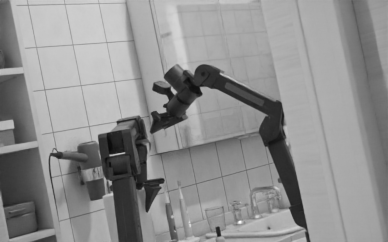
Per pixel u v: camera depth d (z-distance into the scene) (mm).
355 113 612
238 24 2853
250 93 1969
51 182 2164
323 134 650
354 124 614
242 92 1977
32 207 1982
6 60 2054
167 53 2566
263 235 2404
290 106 695
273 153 1955
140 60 2656
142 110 2643
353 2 626
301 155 692
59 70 2424
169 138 2590
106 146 1705
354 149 617
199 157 2801
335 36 617
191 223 2717
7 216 1927
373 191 609
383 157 622
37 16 2399
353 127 615
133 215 1646
